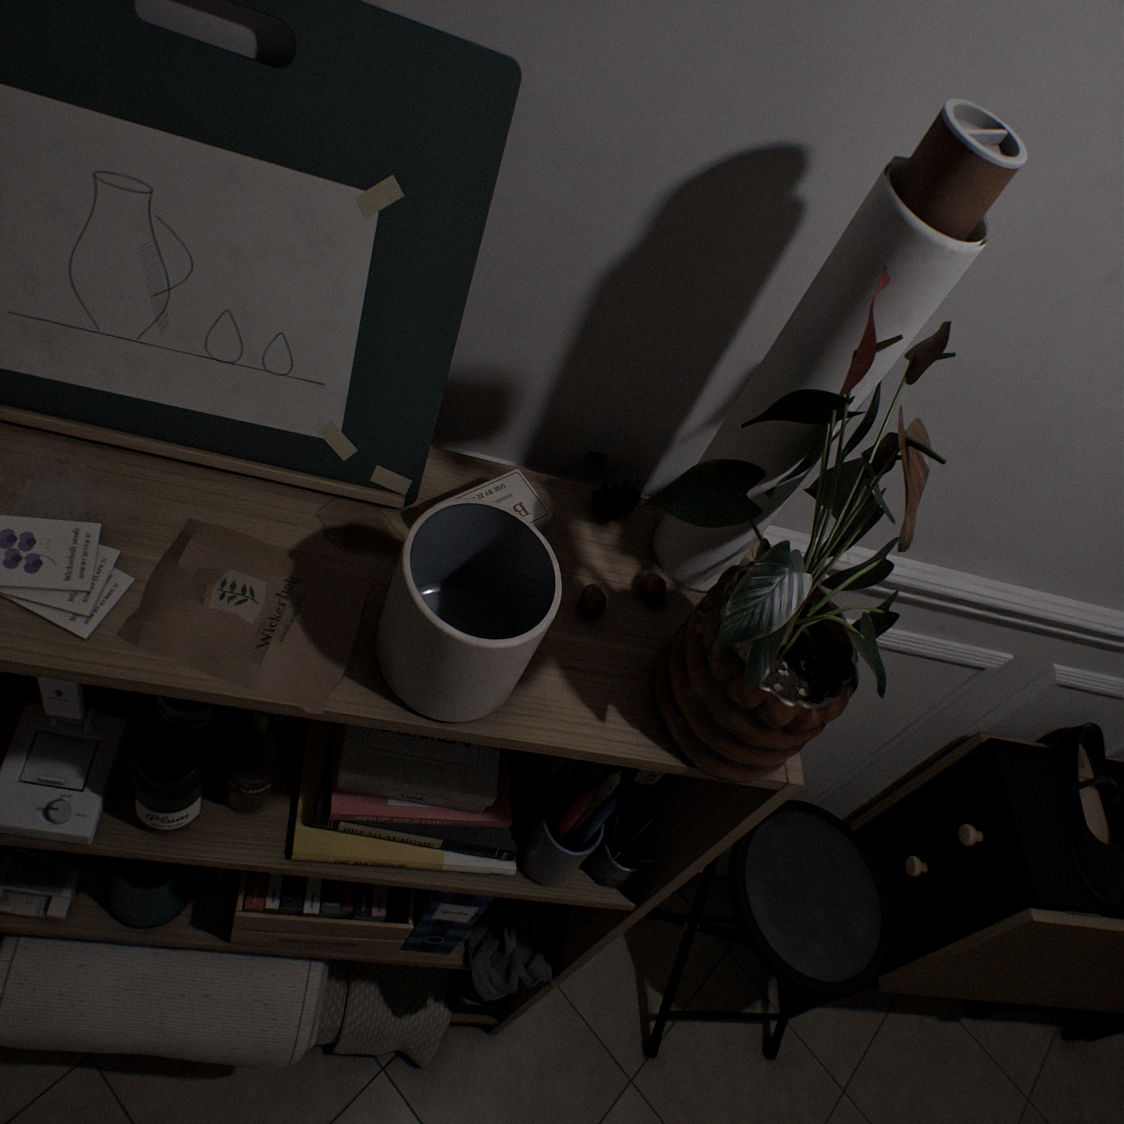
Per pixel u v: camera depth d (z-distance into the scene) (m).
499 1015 1.623
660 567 0.959
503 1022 1.609
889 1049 1.936
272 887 1.204
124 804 1.003
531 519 0.877
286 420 0.821
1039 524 1.131
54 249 0.720
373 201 0.730
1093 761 1.485
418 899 1.269
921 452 0.671
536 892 1.110
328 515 0.851
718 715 0.780
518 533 0.774
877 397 0.790
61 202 0.702
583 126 0.737
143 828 0.997
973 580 1.207
